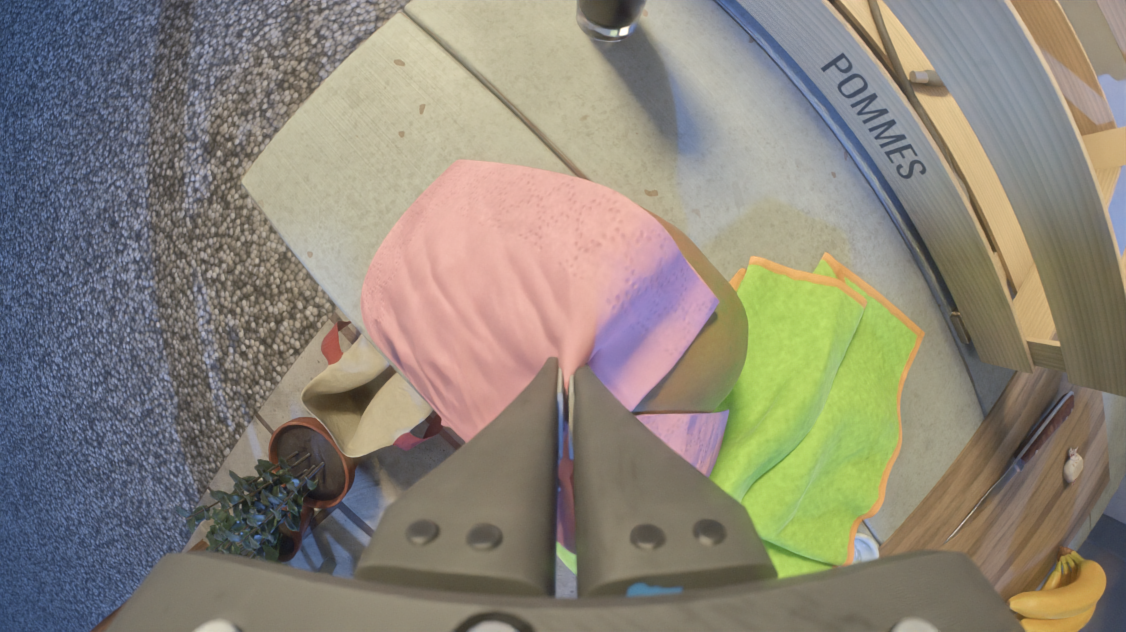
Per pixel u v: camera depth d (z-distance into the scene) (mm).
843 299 213
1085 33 161
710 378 144
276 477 672
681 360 135
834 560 212
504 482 60
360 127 207
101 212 855
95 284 881
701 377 142
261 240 911
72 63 764
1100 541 681
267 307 932
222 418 959
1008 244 222
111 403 931
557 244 116
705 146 218
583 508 59
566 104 212
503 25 204
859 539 235
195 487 980
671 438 144
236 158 879
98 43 768
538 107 211
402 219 171
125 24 773
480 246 131
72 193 834
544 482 63
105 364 915
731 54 212
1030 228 133
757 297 220
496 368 128
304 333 946
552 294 114
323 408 777
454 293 132
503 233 129
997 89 107
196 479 977
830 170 223
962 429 252
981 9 89
